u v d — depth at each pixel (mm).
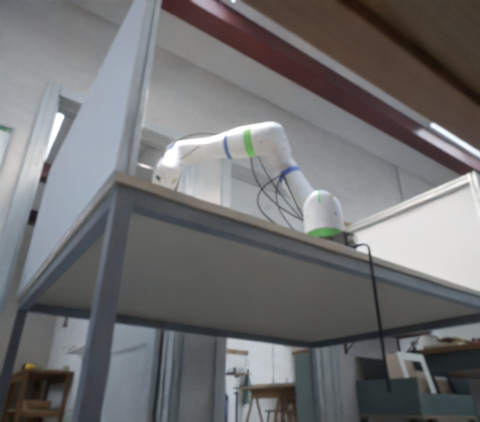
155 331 2363
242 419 7144
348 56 362
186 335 2270
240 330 2317
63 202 1336
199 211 936
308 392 3160
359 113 3414
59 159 1822
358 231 2642
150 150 4055
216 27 2669
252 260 1249
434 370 2852
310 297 1638
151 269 1341
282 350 8193
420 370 3234
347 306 1767
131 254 1215
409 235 2315
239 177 3172
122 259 783
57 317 6049
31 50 2394
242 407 7229
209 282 1467
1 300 1830
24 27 2424
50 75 2405
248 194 5053
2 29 2337
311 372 2593
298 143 3558
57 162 1862
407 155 4250
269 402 7581
